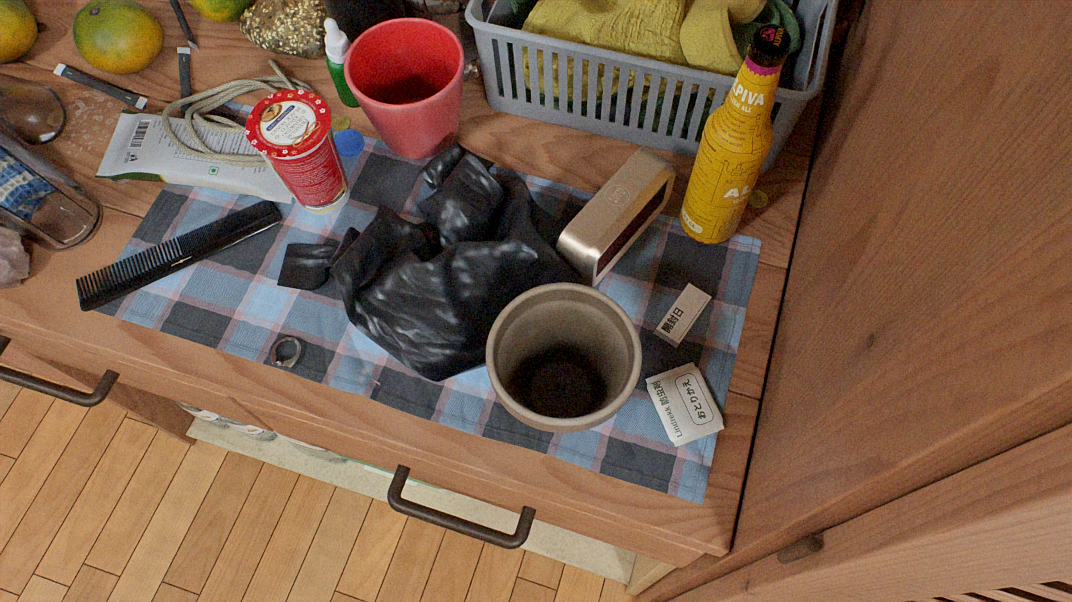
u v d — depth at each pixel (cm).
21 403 150.3
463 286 64.1
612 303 57.1
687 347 66.0
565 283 57.9
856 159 55.0
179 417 138.6
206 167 71.5
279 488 142.5
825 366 46.7
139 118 73.9
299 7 78.7
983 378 25.3
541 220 71.4
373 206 72.7
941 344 29.7
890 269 39.1
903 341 34.1
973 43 36.4
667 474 61.4
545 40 64.7
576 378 64.2
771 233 71.0
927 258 34.1
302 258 69.9
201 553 137.7
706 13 66.4
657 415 63.5
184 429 141.3
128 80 79.9
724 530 59.6
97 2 76.1
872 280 41.8
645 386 64.6
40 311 68.5
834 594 45.8
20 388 151.7
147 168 71.6
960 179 32.8
